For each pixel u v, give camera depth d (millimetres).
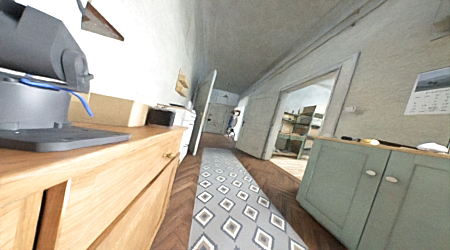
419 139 645
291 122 3046
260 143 2180
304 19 1431
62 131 106
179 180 998
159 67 766
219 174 1227
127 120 228
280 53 2112
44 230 85
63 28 91
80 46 117
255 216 716
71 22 99
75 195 91
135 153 157
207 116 5576
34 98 96
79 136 98
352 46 1114
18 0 77
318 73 1403
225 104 5151
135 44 516
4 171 52
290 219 741
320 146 818
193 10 1107
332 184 696
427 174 421
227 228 604
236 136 4191
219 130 5819
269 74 2790
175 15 797
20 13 85
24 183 53
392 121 755
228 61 2646
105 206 124
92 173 98
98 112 210
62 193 85
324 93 3281
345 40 1196
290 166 1955
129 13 448
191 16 1096
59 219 86
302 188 869
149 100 749
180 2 819
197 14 1254
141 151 171
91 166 85
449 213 370
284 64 2188
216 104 5587
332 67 1246
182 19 921
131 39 488
